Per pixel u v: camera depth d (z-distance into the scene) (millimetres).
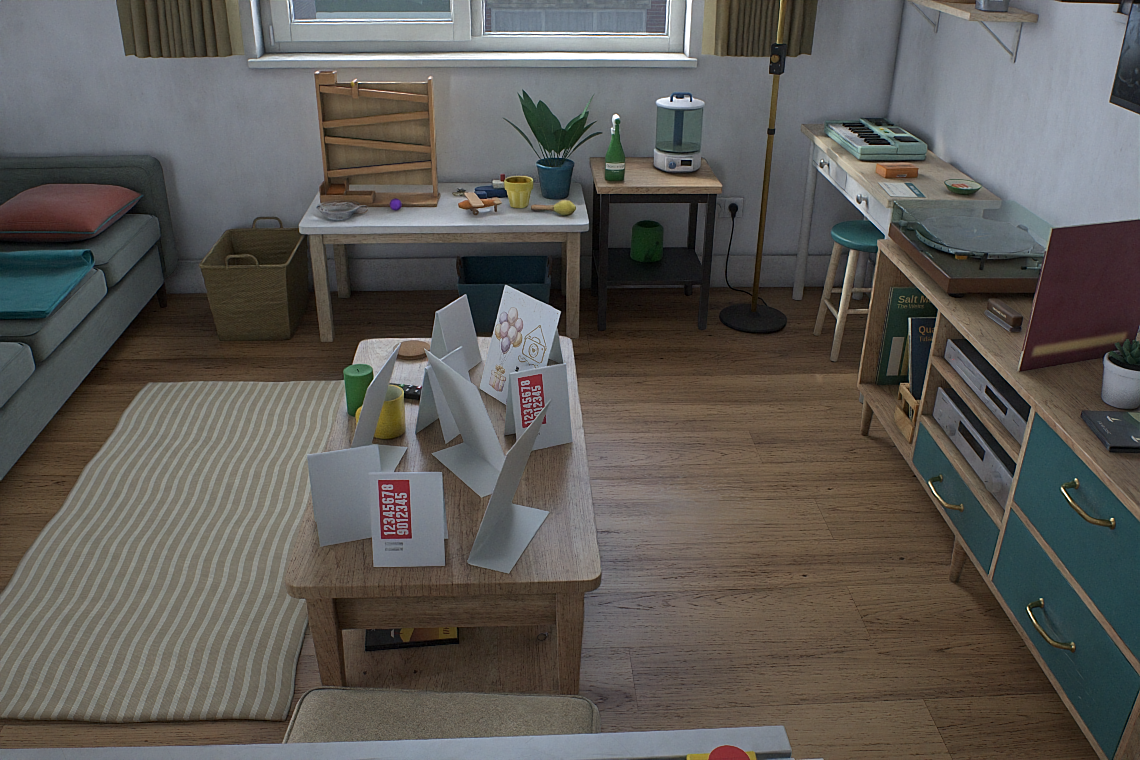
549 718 1553
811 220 3880
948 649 2216
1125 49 2205
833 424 3126
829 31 3709
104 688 2064
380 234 3459
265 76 3673
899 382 3002
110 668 2121
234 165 3818
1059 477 1881
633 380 3381
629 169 3667
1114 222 1974
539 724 1540
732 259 4089
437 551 1771
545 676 1954
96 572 2414
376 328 3738
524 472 2059
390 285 4060
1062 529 1872
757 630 2271
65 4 3515
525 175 3901
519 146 3847
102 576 2401
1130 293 2079
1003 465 2153
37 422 2724
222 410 3149
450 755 1033
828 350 3611
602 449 2977
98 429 3044
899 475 2864
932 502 2741
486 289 3617
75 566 2433
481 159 3862
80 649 2172
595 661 2177
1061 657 1876
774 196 3994
